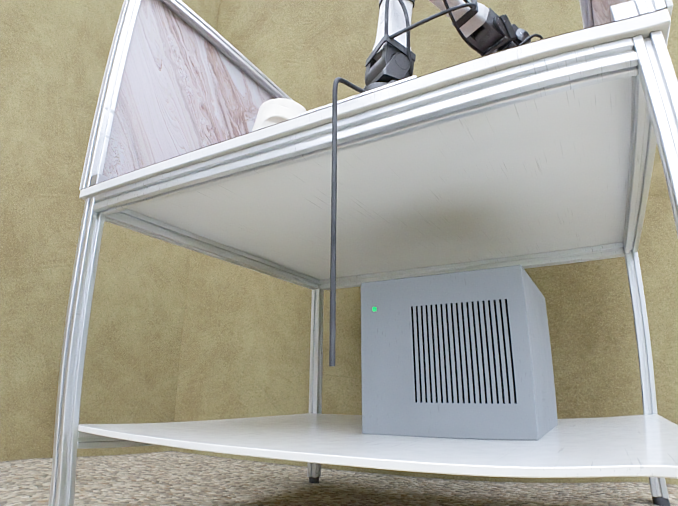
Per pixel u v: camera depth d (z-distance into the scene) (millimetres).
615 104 666
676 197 460
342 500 1323
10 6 1830
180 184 866
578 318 1573
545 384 923
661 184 1543
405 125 678
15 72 1825
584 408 1488
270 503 1272
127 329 2184
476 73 611
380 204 1045
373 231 1226
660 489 1098
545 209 1071
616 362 1477
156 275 2379
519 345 808
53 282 1894
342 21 2509
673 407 1352
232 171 812
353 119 701
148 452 2171
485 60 605
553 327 1605
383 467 574
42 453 1712
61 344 1883
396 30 850
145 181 921
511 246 1350
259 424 1125
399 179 920
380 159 840
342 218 1133
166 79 1299
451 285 896
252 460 2054
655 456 485
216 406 2232
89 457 1864
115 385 2080
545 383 925
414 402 872
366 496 1376
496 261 1470
